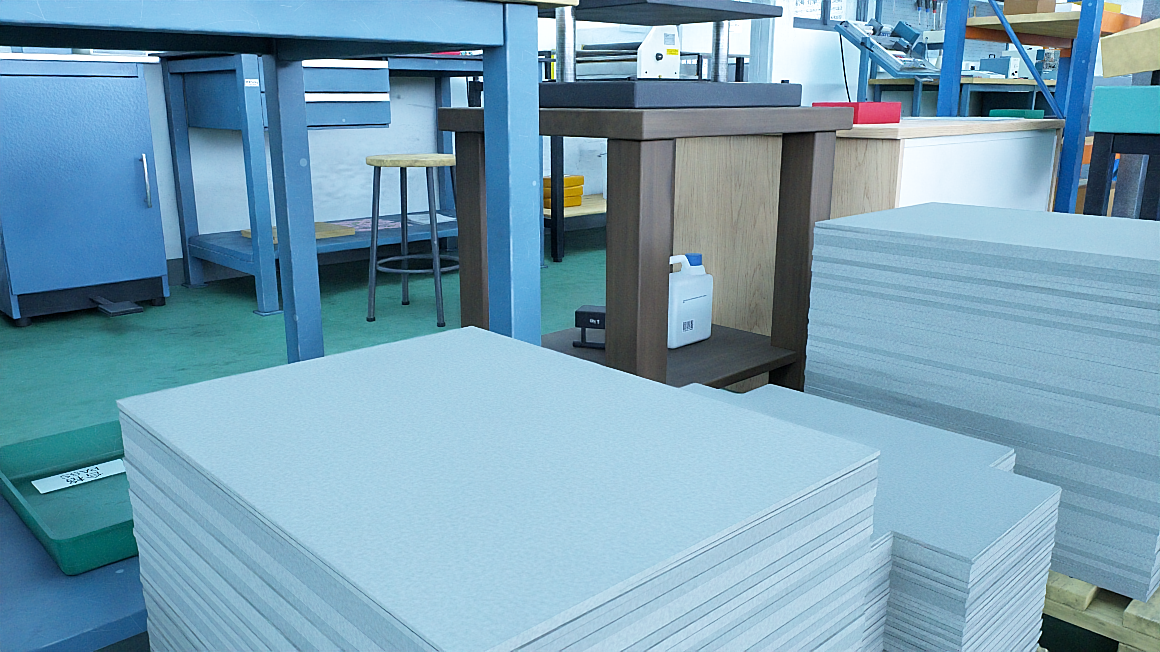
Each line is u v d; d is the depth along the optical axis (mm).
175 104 3132
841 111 1561
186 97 3137
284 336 2617
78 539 940
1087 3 2341
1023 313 1043
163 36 1369
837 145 1826
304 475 489
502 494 466
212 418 576
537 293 1168
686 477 486
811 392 1270
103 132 2756
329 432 552
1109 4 2829
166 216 3257
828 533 503
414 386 639
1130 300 961
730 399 990
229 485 477
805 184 1587
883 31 5792
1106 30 2411
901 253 1137
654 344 1354
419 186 3984
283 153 1520
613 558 401
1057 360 1023
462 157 1554
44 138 2650
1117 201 2574
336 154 3678
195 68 2931
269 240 2832
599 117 1275
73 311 2922
